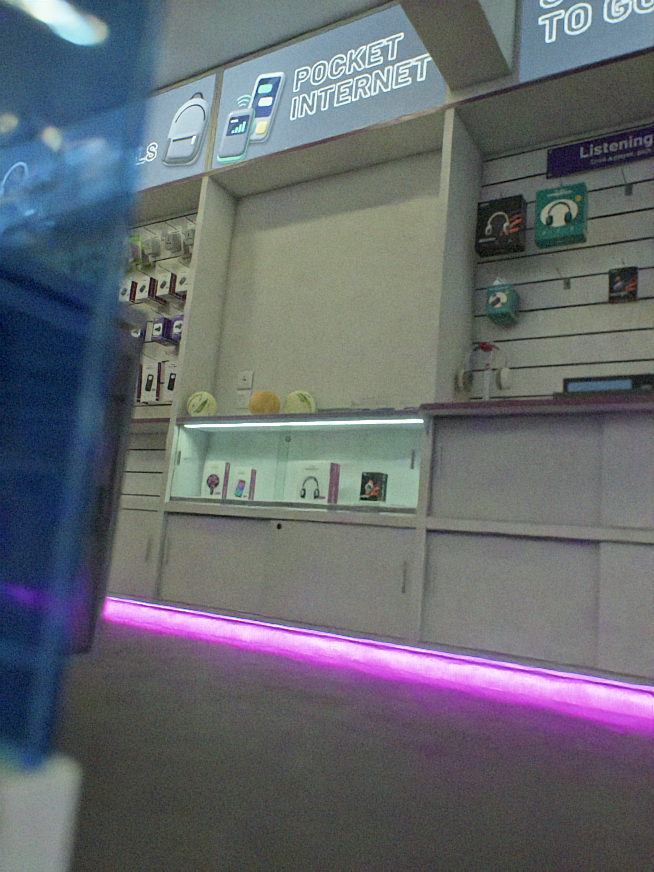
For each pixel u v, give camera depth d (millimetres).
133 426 3271
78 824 888
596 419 2133
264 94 3162
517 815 1071
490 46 2372
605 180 2589
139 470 3418
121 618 3068
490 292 2588
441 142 2816
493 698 2013
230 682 1886
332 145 2908
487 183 2848
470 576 2245
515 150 2810
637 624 1947
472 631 2207
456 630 2234
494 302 2571
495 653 2141
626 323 2448
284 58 3139
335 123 2902
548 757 1425
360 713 1662
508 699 2020
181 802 995
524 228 2596
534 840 978
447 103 2617
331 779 1158
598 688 2016
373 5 2907
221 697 1693
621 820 1092
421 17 2273
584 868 900
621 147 2568
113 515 1520
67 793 691
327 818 987
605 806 1152
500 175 2823
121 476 1540
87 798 977
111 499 1520
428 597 2305
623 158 2556
